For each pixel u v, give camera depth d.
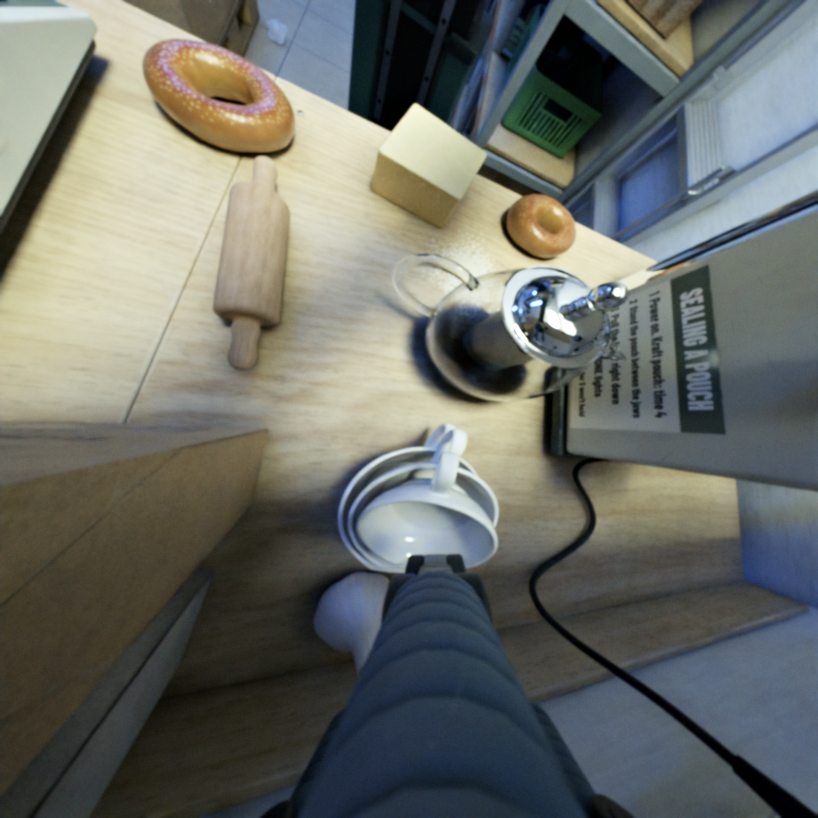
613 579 0.319
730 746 0.182
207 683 0.177
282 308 0.229
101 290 0.187
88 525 0.054
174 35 0.230
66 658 0.054
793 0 0.564
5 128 0.153
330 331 0.241
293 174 0.250
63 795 0.083
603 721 0.190
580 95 1.031
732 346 0.179
